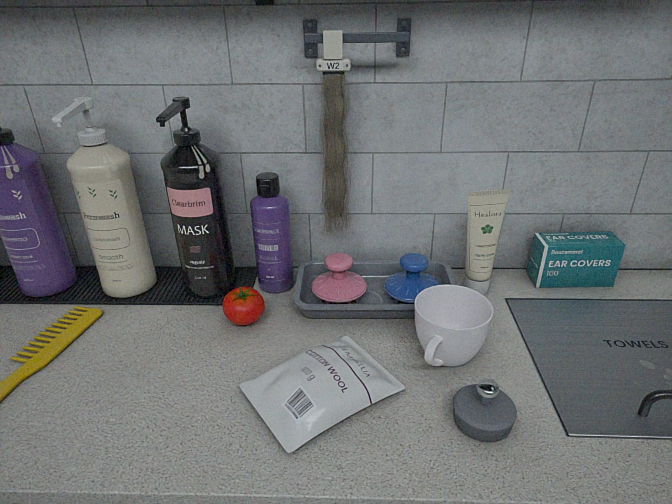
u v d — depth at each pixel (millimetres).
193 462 516
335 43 628
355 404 558
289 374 577
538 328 697
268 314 735
